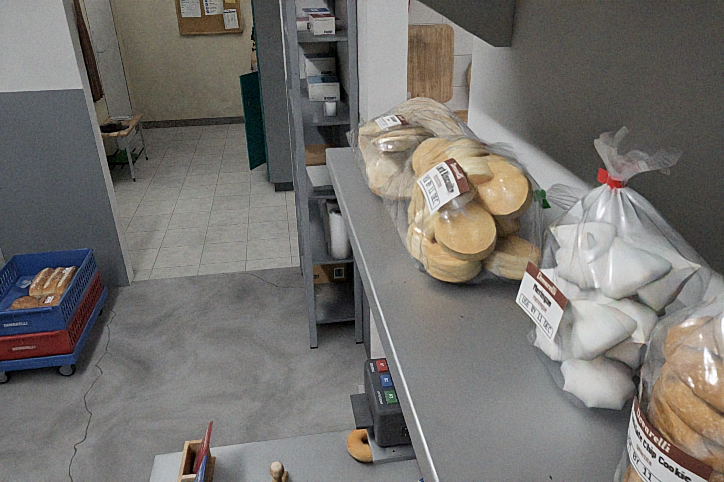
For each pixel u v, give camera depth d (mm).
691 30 462
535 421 373
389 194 653
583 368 362
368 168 765
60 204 3164
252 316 3139
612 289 349
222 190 4875
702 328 251
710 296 467
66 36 2794
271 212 4432
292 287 3410
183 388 2617
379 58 2054
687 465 249
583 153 643
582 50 627
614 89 574
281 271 3588
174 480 1087
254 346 2894
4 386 2650
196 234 4096
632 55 541
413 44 2665
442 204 504
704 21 448
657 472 265
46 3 2718
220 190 4876
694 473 248
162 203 4634
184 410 2489
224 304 3253
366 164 766
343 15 2598
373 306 525
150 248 3907
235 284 3453
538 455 348
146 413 2476
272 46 4301
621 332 350
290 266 3644
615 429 366
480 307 496
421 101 856
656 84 510
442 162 544
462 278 515
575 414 378
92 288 2960
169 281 3498
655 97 513
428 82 2732
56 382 2669
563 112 680
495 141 902
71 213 3197
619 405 367
